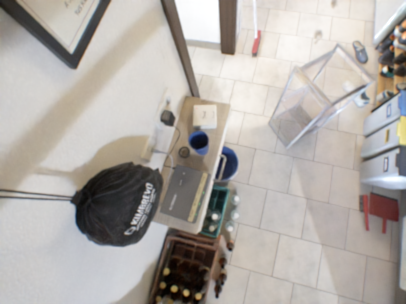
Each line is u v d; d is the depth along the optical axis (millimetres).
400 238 1523
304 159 1767
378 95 1727
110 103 460
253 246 1625
